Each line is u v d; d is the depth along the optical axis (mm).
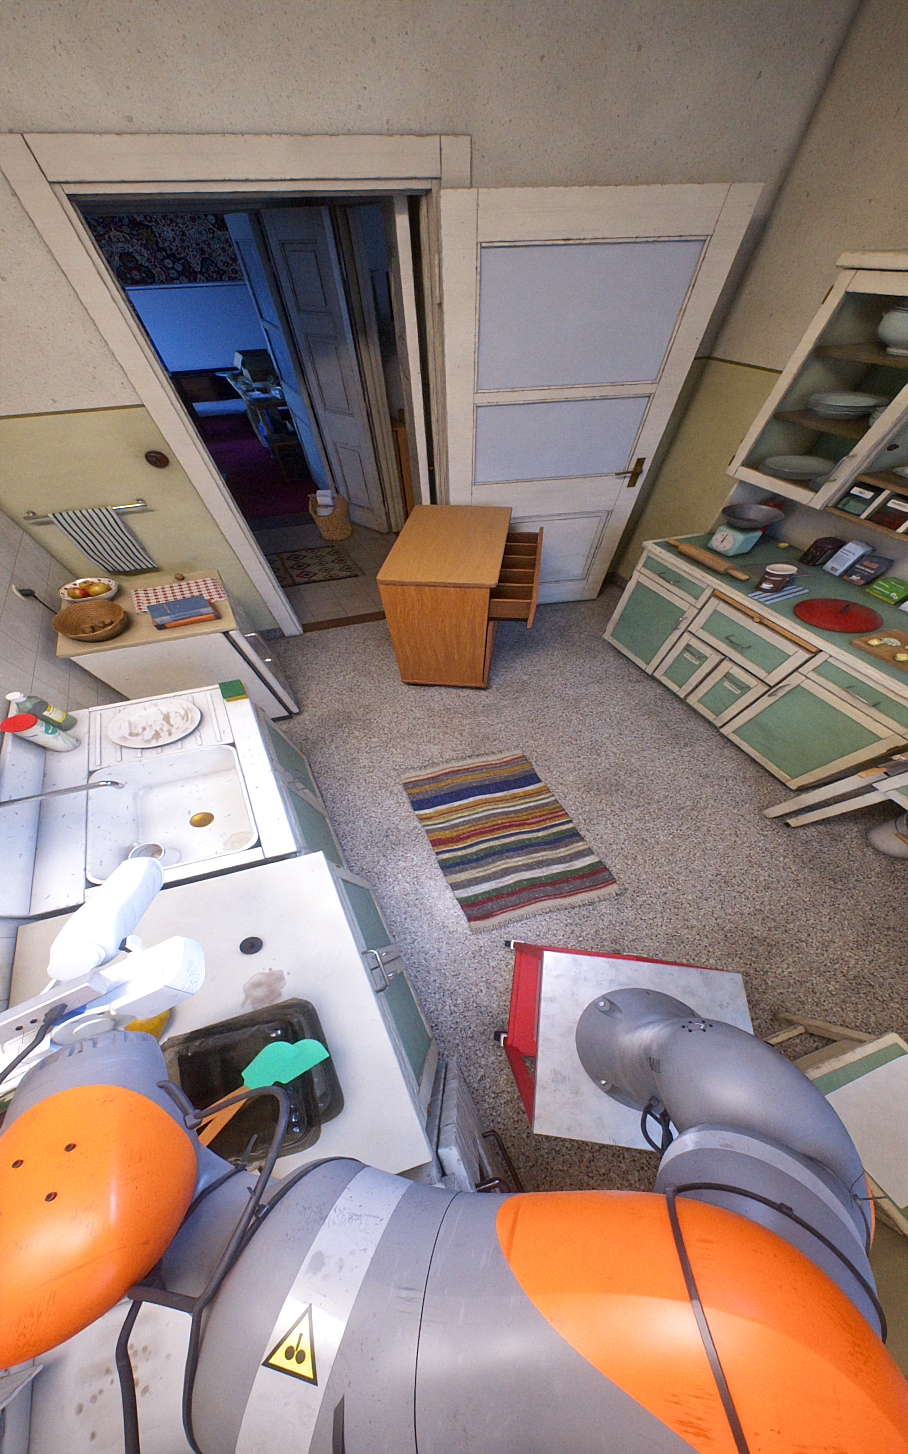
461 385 1743
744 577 1745
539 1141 1269
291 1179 307
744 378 1869
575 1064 836
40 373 1446
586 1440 201
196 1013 849
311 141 1172
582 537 2545
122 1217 290
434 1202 294
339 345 2583
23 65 988
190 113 1094
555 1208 277
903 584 1639
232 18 1001
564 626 2876
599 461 2135
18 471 1674
